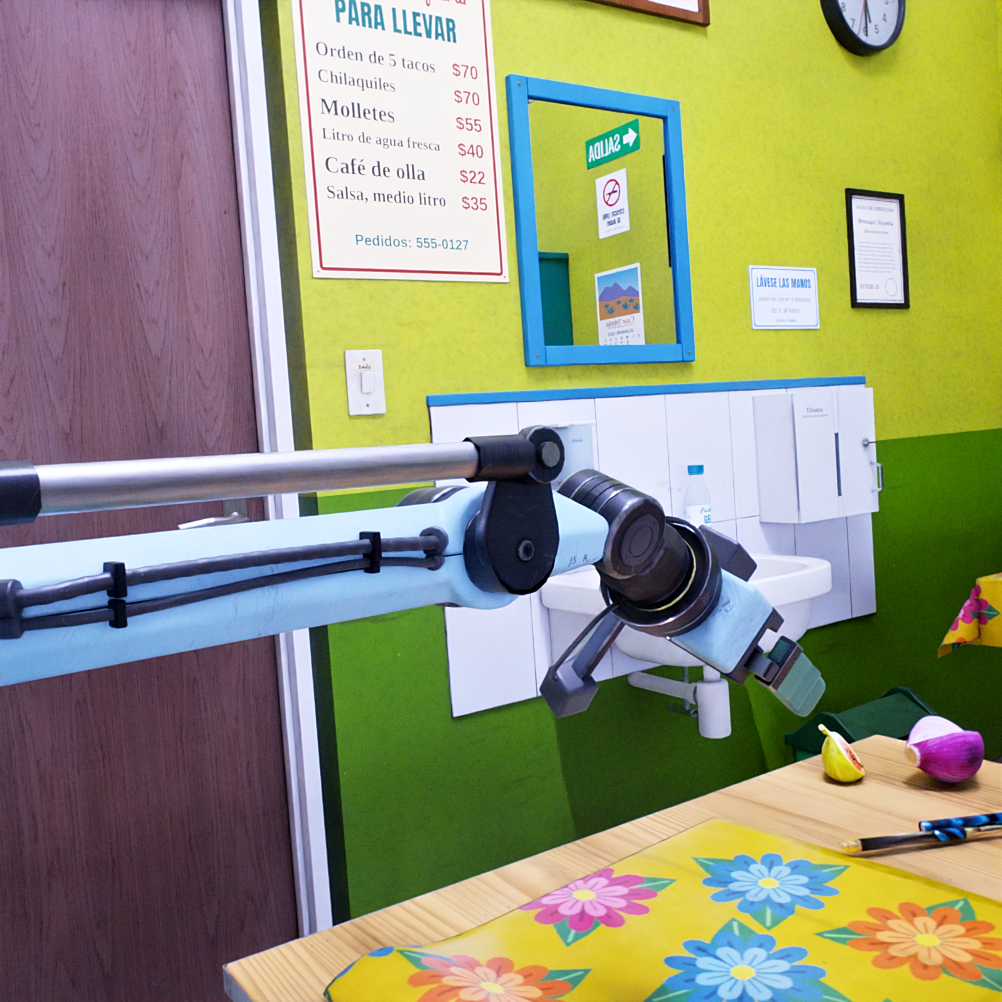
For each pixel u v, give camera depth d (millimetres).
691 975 718
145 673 1745
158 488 324
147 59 1745
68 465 310
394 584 426
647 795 2262
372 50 1883
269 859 1868
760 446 2425
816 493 2373
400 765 1921
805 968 717
